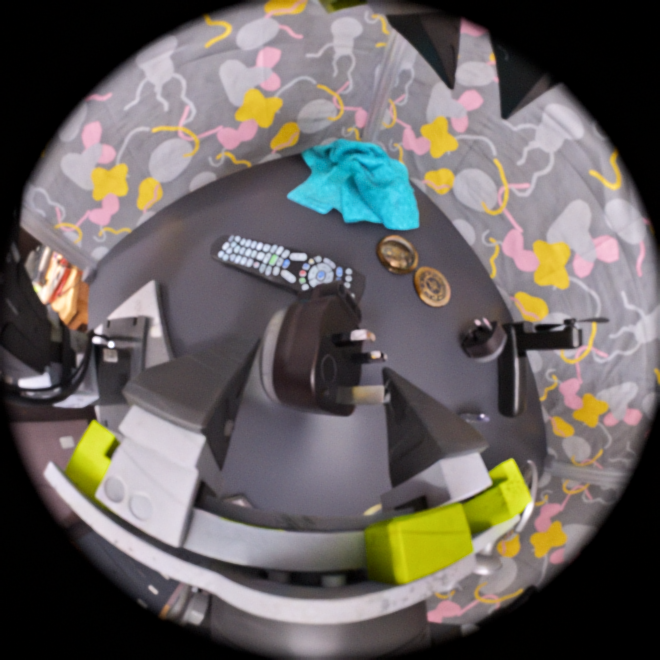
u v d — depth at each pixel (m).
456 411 0.232
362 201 0.282
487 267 0.303
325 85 0.182
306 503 0.183
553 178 0.094
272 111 0.209
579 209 0.080
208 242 0.256
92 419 0.617
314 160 0.287
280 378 0.075
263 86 0.148
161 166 0.188
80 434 0.441
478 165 0.198
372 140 0.346
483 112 0.113
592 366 0.122
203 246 0.253
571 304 0.153
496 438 0.225
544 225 0.152
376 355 0.095
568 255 0.132
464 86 0.095
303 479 0.192
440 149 0.237
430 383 0.238
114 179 0.132
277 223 0.275
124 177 0.146
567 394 0.180
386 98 0.219
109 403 0.124
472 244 0.311
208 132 0.188
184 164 0.219
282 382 0.074
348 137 0.337
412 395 0.076
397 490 0.056
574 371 0.163
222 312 0.232
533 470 0.141
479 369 0.251
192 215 0.267
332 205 0.278
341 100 0.227
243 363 0.065
